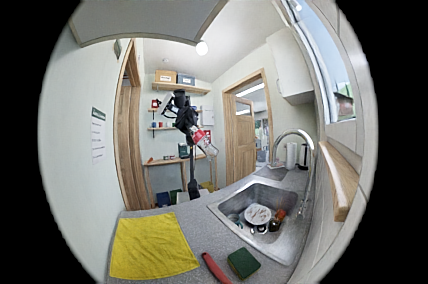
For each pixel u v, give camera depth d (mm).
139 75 1068
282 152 1009
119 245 127
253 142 2430
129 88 1149
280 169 787
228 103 2015
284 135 337
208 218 386
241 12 623
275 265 93
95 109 222
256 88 2524
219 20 769
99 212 145
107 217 183
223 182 2105
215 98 2278
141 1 66
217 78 2164
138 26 122
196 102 2163
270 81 1091
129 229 228
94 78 176
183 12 127
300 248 93
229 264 152
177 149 1905
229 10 622
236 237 258
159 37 182
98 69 188
